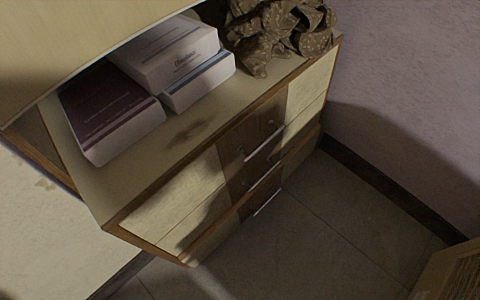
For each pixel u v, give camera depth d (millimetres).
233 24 530
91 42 293
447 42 417
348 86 713
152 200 404
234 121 448
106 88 442
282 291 738
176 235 559
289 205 896
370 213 853
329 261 777
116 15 296
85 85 454
